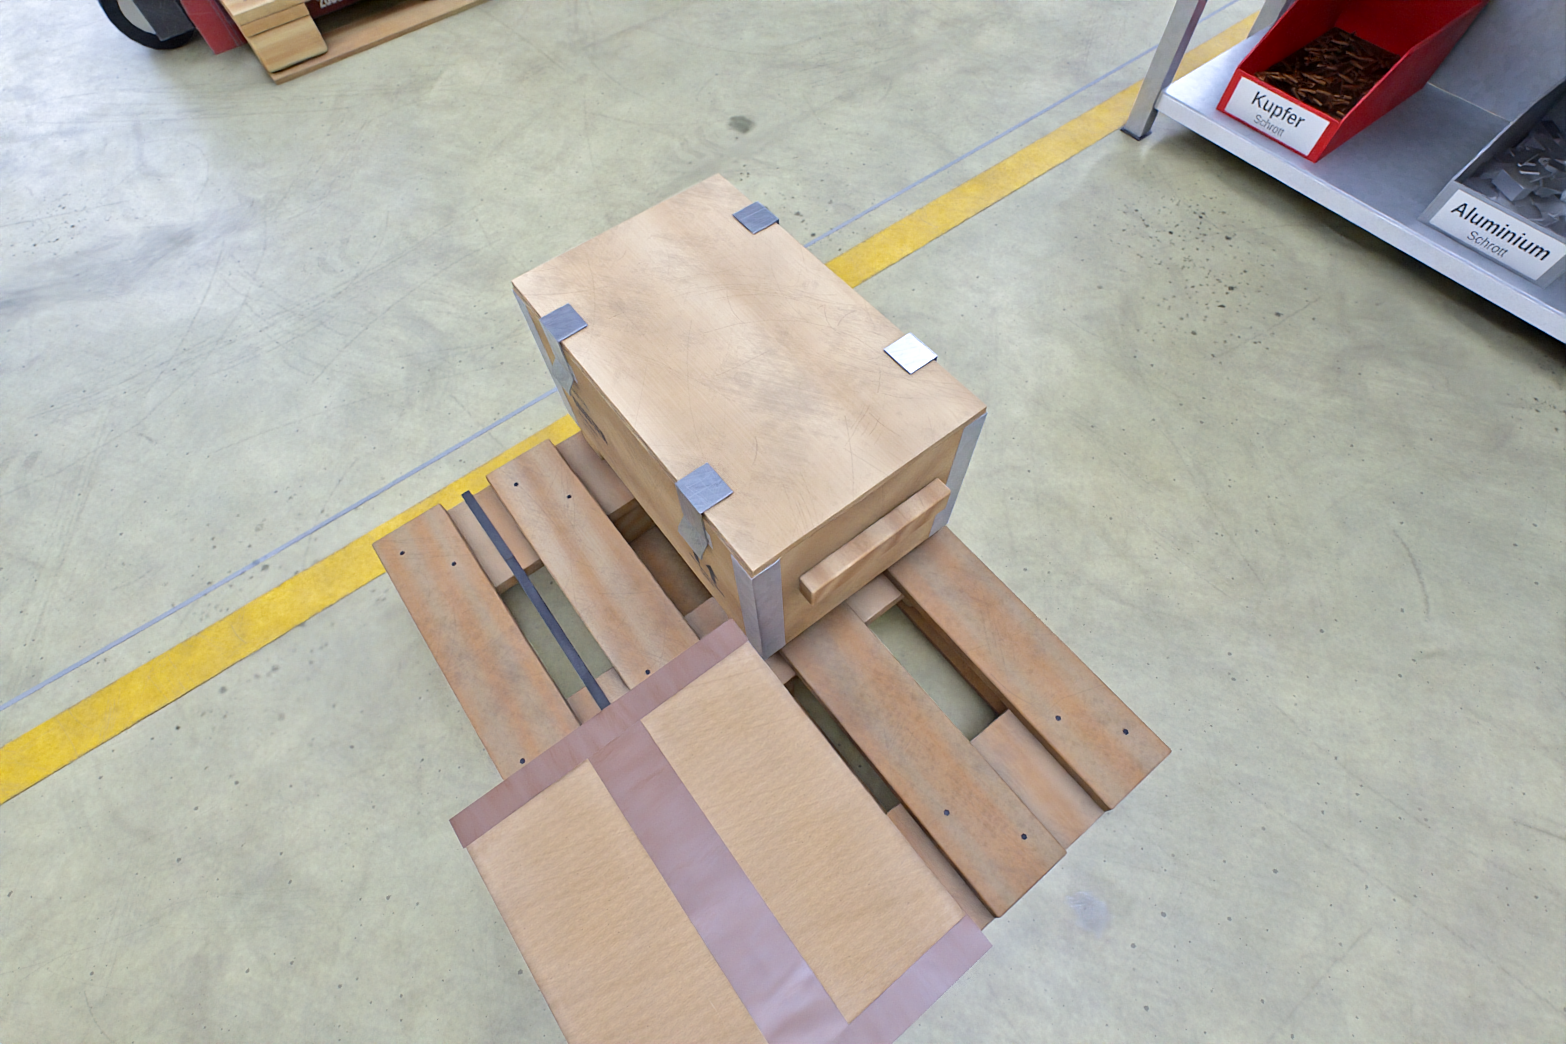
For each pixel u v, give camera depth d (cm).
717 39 169.2
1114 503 108.8
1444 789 88.9
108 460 118.1
